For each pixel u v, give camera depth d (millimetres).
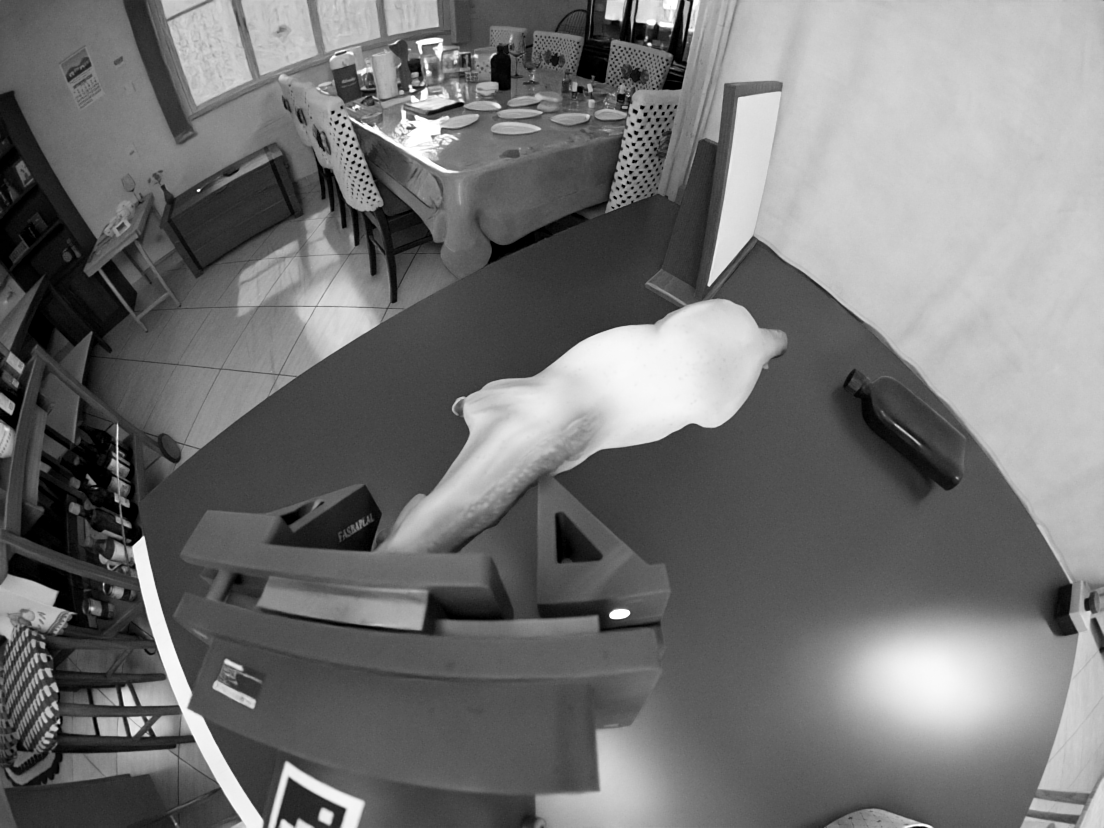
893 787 174
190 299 1687
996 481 365
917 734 202
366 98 1151
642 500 350
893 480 367
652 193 1167
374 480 344
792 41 326
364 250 1877
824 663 263
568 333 451
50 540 548
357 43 1764
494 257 1819
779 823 179
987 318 325
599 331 455
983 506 344
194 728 183
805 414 410
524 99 1253
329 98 813
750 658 272
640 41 1952
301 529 84
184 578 261
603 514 341
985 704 196
